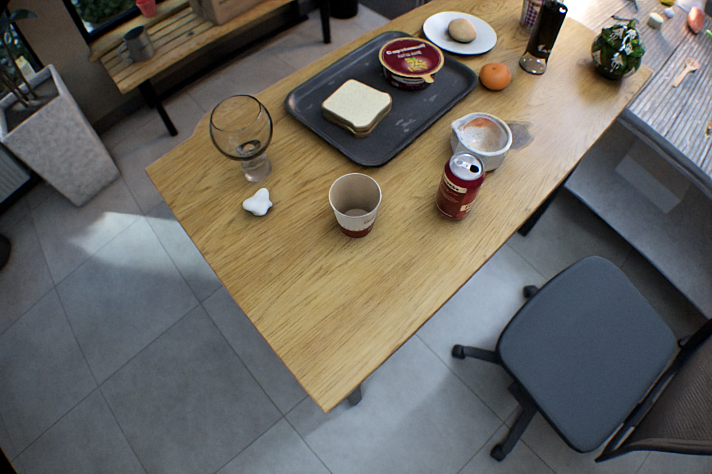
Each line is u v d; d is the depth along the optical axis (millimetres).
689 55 1257
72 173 1649
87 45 1644
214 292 1606
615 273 1112
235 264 634
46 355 1449
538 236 1717
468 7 989
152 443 1307
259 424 1359
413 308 597
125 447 1291
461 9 983
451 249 643
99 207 1817
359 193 640
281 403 1398
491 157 662
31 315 1535
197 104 2140
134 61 1676
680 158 1017
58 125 1429
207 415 1369
